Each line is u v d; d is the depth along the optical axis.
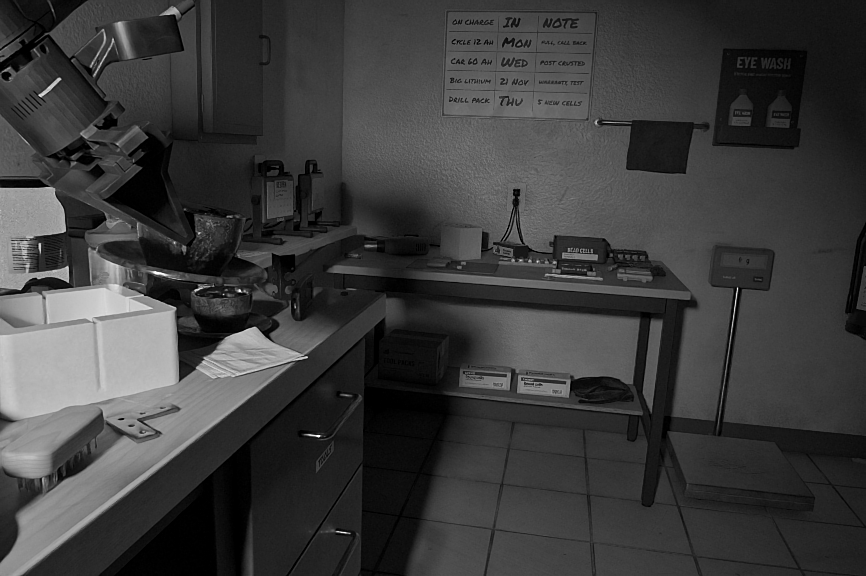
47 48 0.410
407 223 2.852
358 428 1.137
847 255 2.544
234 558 0.738
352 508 1.139
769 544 2.052
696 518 2.193
